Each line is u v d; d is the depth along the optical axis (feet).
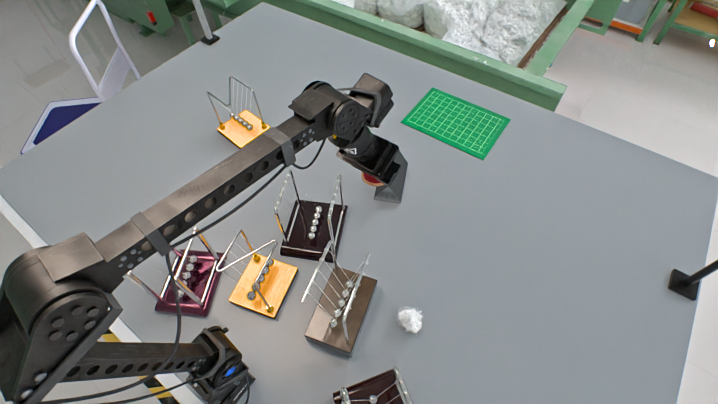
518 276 3.068
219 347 2.162
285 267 3.113
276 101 4.426
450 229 3.346
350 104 1.720
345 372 2.687
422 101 4.334
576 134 3.971
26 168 3.939
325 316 2.777
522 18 6.027
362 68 4.742
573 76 8.866
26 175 3.881
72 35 5.680
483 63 4.701
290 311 2.960
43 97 9.059
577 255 3.158
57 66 9.803
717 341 5.301
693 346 5.277
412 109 4.261
